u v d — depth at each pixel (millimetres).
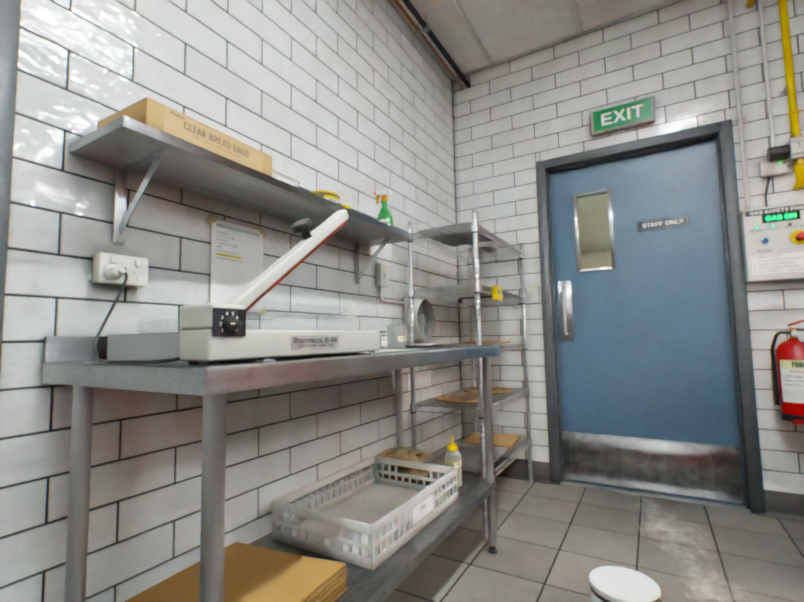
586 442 2704
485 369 1919
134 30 1201
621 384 2625
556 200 2889
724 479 2343
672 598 1516
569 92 2816
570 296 2805
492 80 3096
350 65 2108
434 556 1839
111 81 1140
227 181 1241
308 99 1822
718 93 2402
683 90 2489
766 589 1558
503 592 1571
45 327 985
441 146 3019
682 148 2539
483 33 2771
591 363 2718
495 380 2952
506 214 2982
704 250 2453
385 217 1997
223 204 1422
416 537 1373
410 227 2292
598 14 2626
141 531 1140
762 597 1511
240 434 1427
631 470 2570
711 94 2421
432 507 1498
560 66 2856
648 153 2628
